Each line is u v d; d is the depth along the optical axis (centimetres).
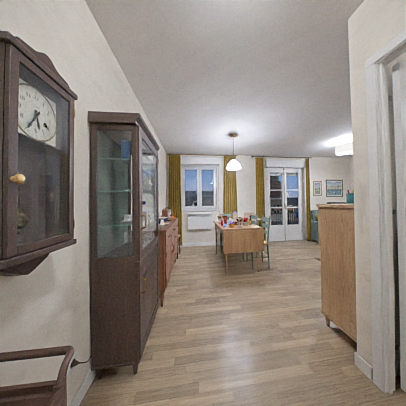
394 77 104.8
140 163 119.3
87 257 110.3
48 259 80.1
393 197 114.1
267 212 492.5
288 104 233.4
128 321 114.1
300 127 307.6
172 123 283.9
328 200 521.7
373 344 107.4
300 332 151.5
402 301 102.3
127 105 181.7
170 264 230.1
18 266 60.5
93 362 110.6
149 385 109.4
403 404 95.3
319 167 519.1
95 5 111.3
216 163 460.2
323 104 234.1
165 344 141.4
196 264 324.1
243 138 357.7
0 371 58.8
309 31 131.9
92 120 110.1
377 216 104.6
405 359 100.7
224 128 307.3
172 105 231.2
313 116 267.6
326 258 156.2
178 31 130.5
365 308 113.4
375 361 106.1
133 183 116.0
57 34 85.9
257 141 377.0
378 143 104.2
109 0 108.8
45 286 78.2
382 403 96.3
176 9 115.3
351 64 121.1
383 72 103.8
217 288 232.5
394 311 112.8
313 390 104.5
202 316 175.8
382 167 103.7
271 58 157.2
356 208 119.3
